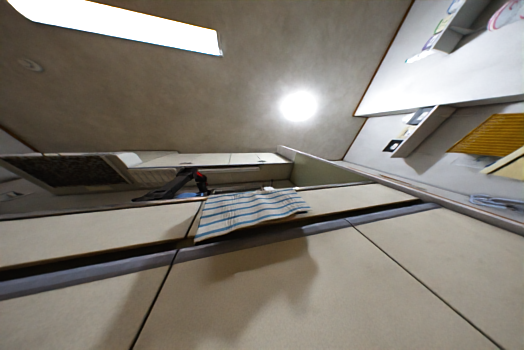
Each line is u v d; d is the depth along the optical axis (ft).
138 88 3.547
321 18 3.411
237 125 4.904
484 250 0.627
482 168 3.052
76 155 2.373
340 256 0.569
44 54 2.819
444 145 3.890
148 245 0.615
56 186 2.675
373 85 4.812
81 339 0.324
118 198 2.811
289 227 0.849
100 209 0.820
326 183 2.409
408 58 3.793
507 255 0.604
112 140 4.291
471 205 3.073
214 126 4.734
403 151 4.478
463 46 2.887
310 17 3.352
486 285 0.476
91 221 0.723
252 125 5.041
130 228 0.684
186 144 4.967
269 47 3.575
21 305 0.380
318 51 3.888
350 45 3.965
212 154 4.559
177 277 0.466
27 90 3.120
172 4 2.749
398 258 0.570
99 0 2.531
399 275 0.500
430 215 0.895
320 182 2.591
